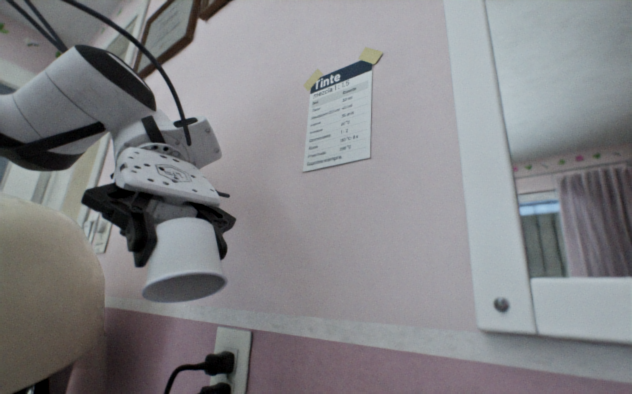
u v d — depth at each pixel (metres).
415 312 0.297
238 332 0.420
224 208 0.529
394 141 0.364
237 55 0.653
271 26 0.603
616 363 0.209
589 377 0.215
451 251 0.293
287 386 0.358
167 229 0.261
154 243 0.256
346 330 0.334
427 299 0.293
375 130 0.385
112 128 0.416
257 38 0.623
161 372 0.508
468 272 0.279
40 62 1.720
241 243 0.477
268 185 0.477
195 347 0.474
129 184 0.292
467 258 0.283
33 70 1.690
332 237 0.379
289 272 0.404
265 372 0.382
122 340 0.612
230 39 0.694
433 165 0.327
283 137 0.487
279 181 0.464
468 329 0.266
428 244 0.307
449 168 0.316
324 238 0.386
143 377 0.534
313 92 0.472
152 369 0.525
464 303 0.274
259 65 0.589
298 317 0.376
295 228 0.419
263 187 0.482
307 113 0.469
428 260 0.303
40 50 1.728
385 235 0.338
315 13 0.528
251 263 0.451
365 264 0.342
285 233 0.428
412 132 0.353
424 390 0.273
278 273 0.415
